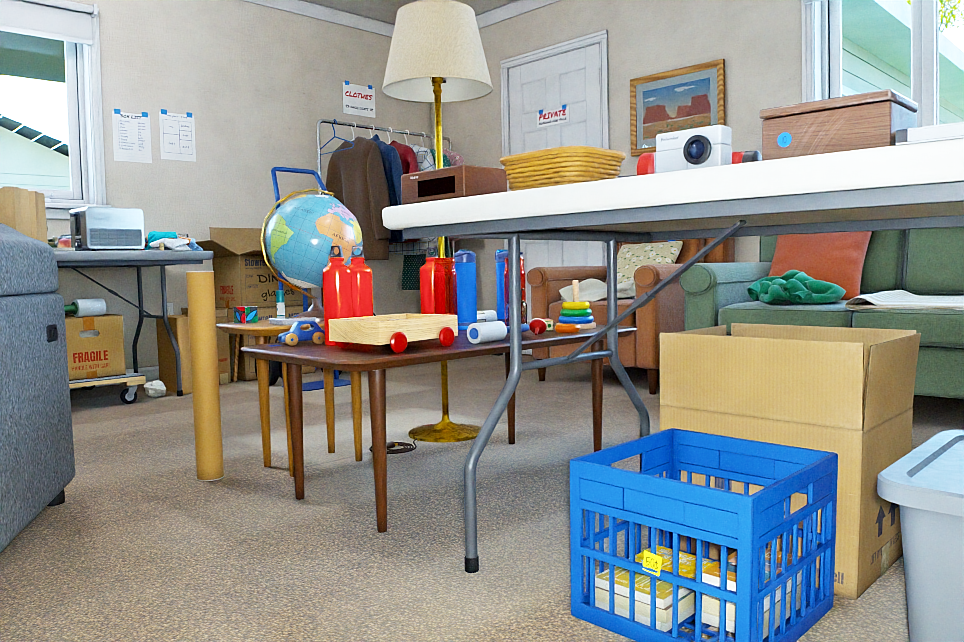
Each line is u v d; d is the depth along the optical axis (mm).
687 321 3263
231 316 4296
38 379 1752
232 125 4613
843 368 1287
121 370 3517
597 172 1260
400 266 5601
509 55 5120
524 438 2649
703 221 1474
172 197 4368
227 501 1969
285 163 4886
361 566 1515
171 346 3838
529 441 2601
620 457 1348
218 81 4535
